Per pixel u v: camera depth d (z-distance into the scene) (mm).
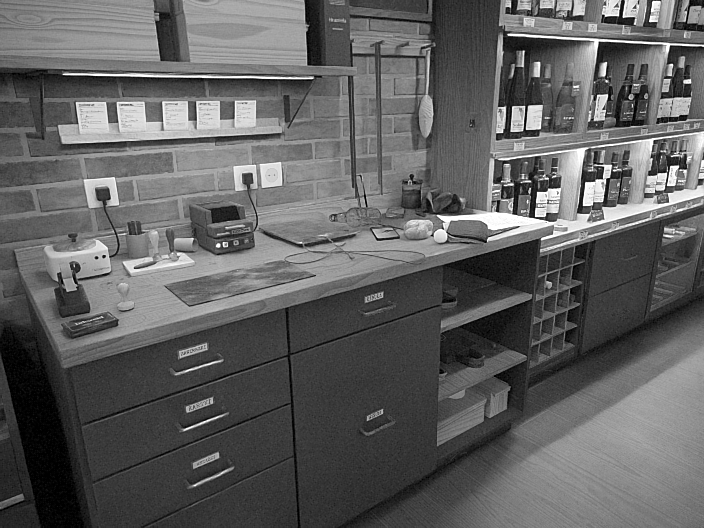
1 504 1196
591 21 2289
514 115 2154
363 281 1414
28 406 1586
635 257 2683
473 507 1815
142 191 1630
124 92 1537
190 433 1237
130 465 1168
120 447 1144
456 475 1965
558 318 2578
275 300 1260
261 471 1396
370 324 1502
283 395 1375
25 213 1466
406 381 1654
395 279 1519
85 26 1249
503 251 2075
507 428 2213
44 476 1665
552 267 2416
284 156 1892
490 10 1944
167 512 1252
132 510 1197
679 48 3169
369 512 1799
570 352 2645
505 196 2264
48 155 1463
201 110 1649
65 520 1737
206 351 1211
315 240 1660
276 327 1311
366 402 1568
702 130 3050
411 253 1574
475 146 2116
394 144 2184
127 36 1304
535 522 1751
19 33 1181
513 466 2009
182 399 1204
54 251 1383
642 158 2836
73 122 1482
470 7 2011
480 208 2157
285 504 1470
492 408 2118
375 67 1979
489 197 2126
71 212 1529
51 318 1151
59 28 1221
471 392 2095
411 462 1765
